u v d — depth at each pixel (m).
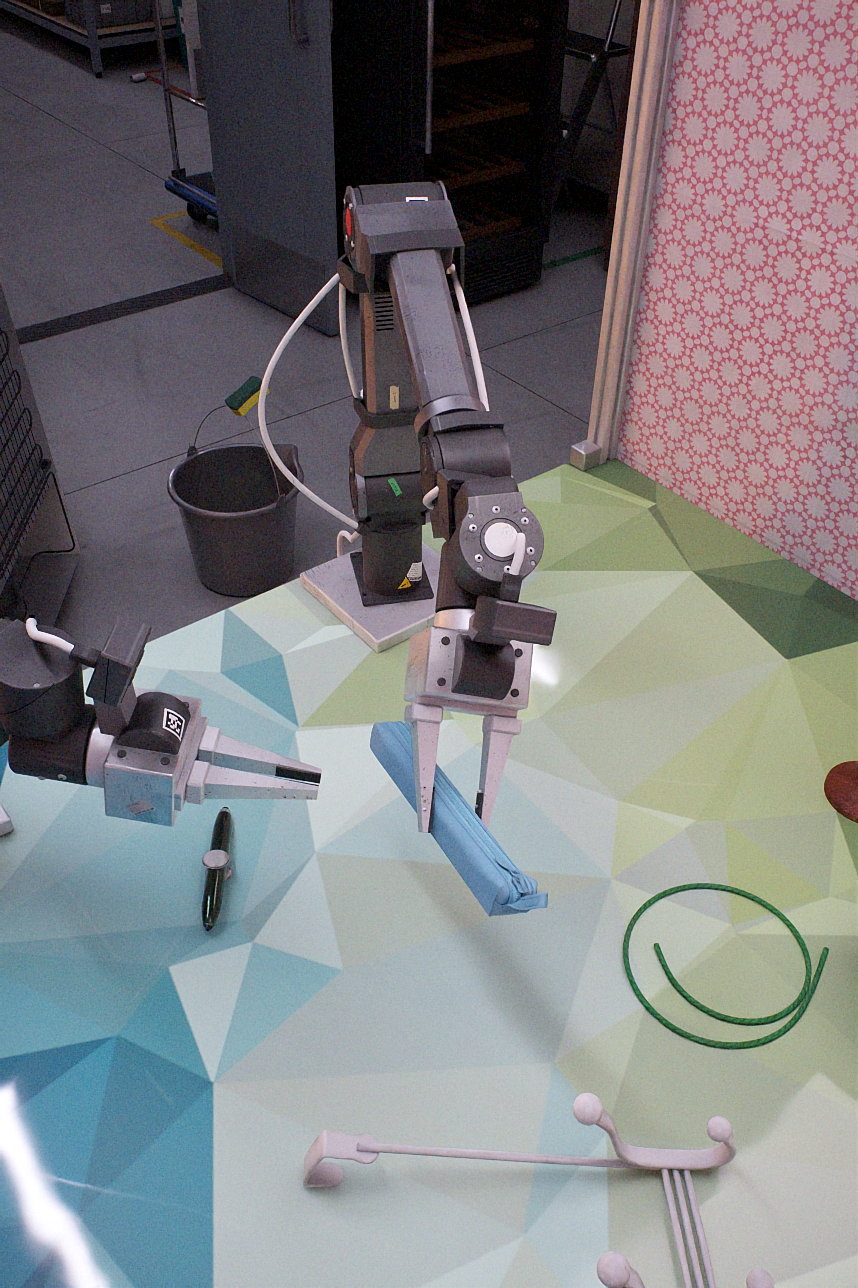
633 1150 0.757
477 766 1.056
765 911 0.934
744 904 0.940
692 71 1.159
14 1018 0.849
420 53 3.154
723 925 0.923
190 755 0.780
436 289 0.888
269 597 1.247
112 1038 0.838
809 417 1.213
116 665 0.705
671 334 1.323
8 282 3.954
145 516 2.850
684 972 0.889
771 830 1.001
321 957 0.895
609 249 4.017
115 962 0.888
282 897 0.939
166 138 5.242
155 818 0.769
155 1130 0.785
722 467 1.341
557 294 3.936
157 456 3.072
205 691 1.129
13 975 0.878
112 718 0.748
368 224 0.913
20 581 2.559
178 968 0.885
